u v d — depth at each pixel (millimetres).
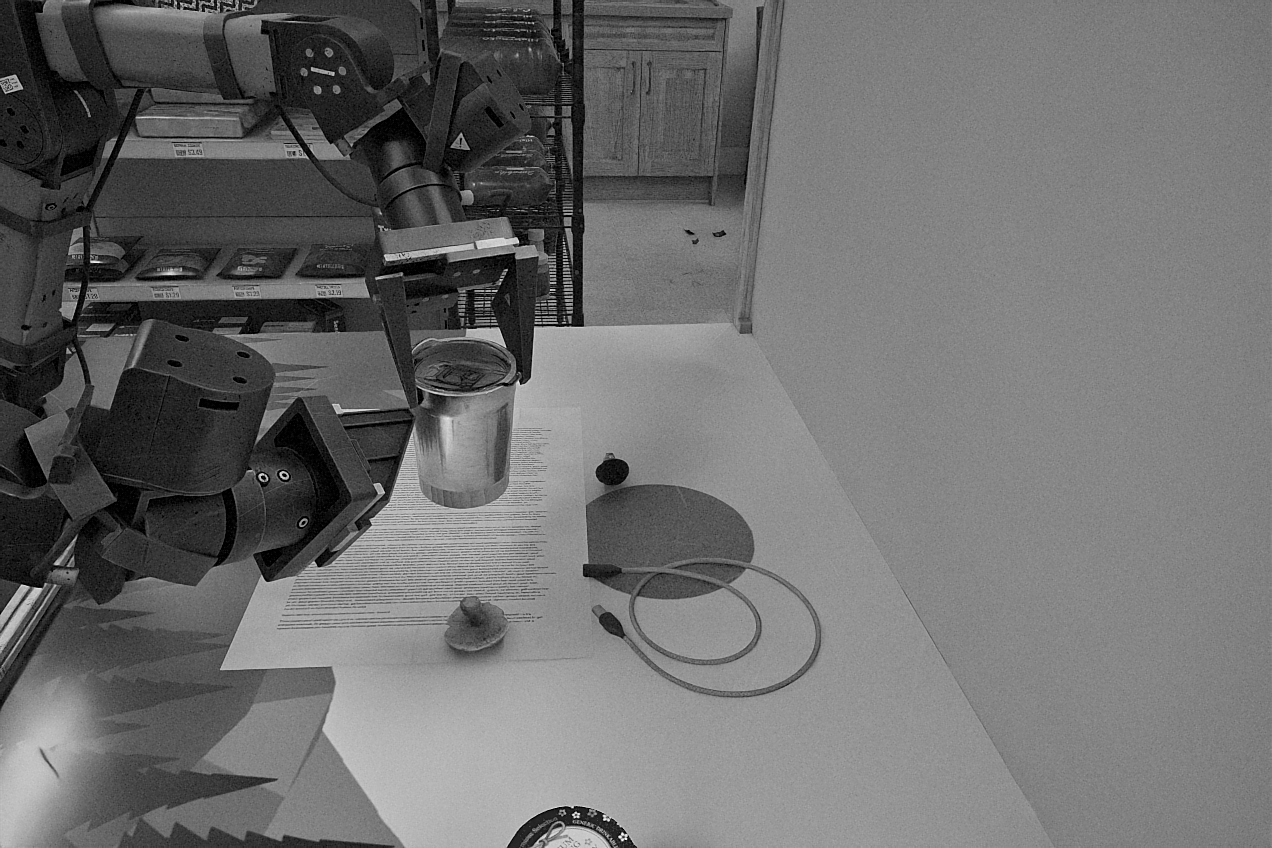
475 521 888
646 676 718
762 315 1244
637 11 3946
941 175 718
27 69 638
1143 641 506
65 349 837
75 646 726
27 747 641
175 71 642
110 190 2283
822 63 975
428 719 673
